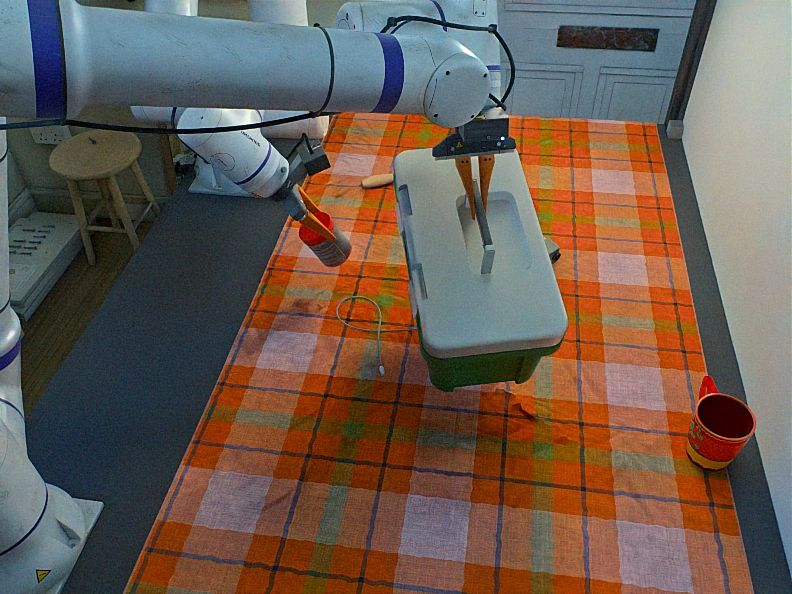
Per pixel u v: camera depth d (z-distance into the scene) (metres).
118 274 2.720
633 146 1.947
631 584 1.071
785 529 1.106
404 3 1.011
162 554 1.126
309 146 1.313
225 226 1.740
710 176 1.669
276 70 0.793
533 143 1.973
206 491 1.206
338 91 0.840
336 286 1.570
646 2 2.181
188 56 0.745
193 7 1.345
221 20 0.781
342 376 1.382
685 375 1.360
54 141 2.728
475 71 0.894
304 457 1.250
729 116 1.567
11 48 0.656
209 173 1.805
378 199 1.802
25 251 2.711
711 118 1.703
